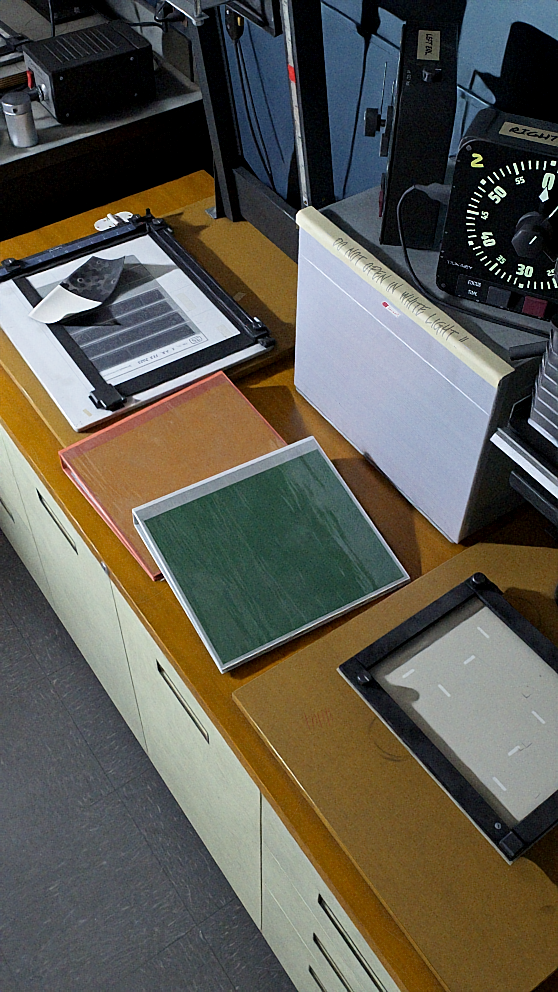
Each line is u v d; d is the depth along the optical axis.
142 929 1.698
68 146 1.769
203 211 1.806
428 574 1.272
